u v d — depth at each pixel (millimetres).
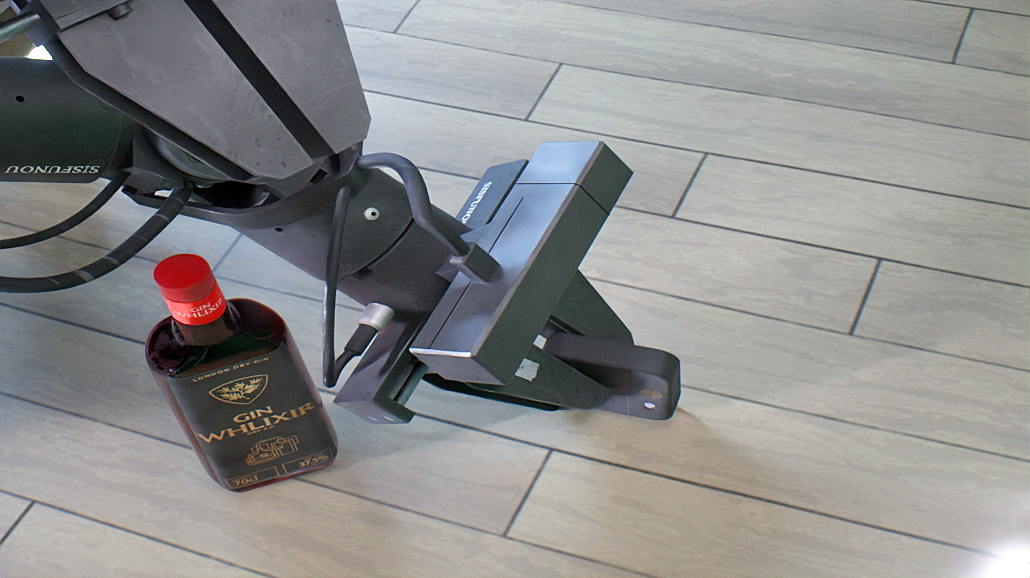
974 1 901
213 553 687
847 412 699
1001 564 629
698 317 754
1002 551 634
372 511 694
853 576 636
